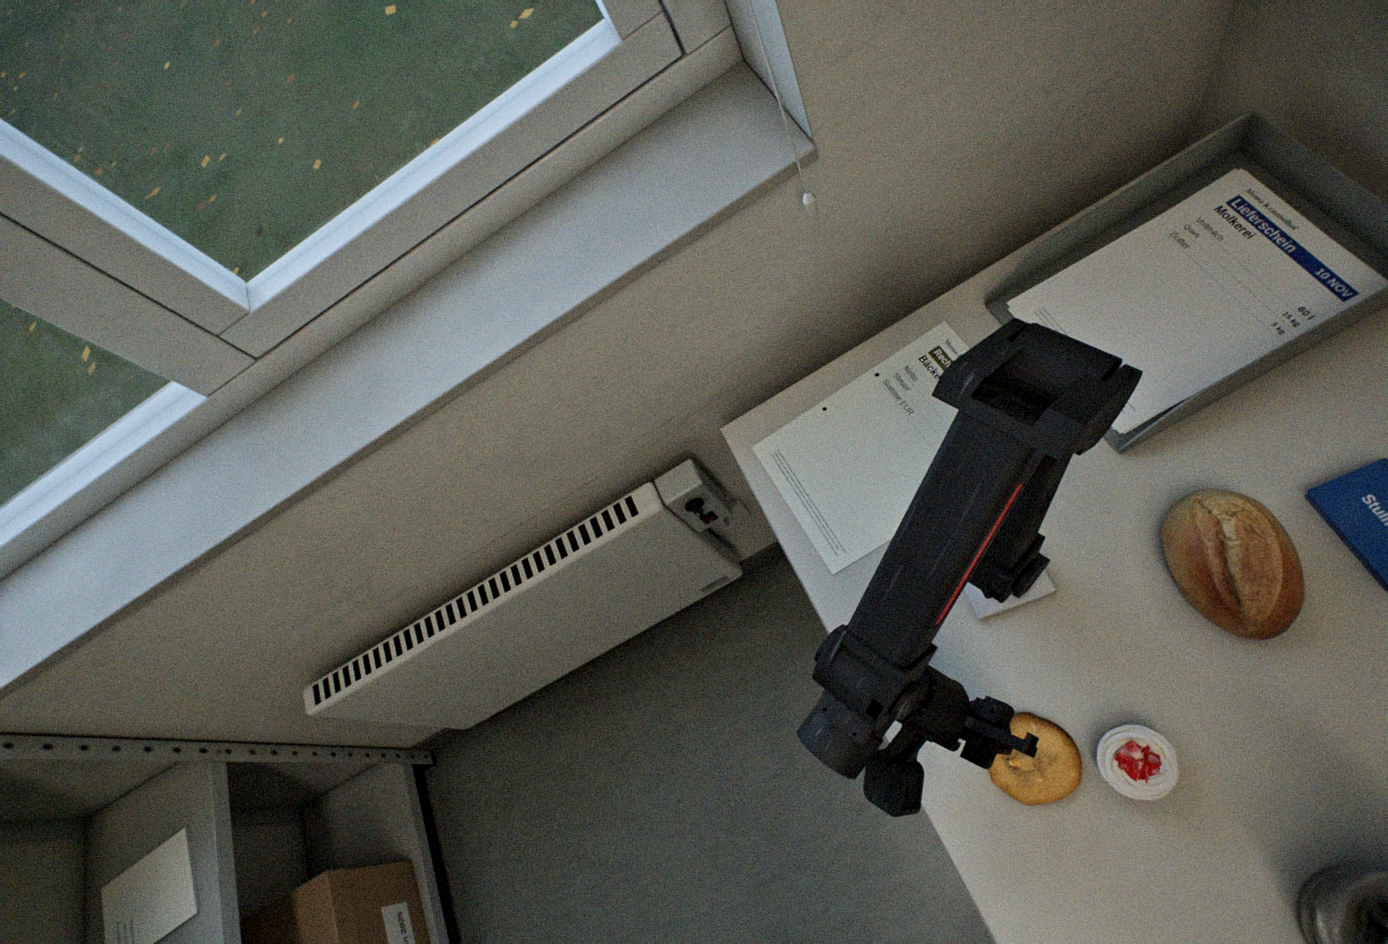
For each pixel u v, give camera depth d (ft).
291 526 3.031
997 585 2.179
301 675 4.143
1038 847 2.309
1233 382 2.444
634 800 5.312
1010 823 2.359
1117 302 2.772
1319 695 2.177
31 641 3.156
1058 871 2.269
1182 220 2.785
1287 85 2.648
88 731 3.738
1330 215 2.594
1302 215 2.640
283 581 3.329
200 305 2.688
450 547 3.646
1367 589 2.219
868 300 3.308
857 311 3.345
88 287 2.480
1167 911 2.140
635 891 5.091
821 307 3.214
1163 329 2.676
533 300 2.701
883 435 2.966
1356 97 2.436
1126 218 2.880
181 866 4.065
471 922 5.464
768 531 5.087
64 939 4.119
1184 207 2.799
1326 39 2.422
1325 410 2.419
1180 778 2.234
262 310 2.804
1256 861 2.104
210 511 2.995
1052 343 1.517
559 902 5.266
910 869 4.515
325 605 3.635
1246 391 2.526
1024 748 1.925
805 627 5.270
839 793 4.812
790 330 3.265
